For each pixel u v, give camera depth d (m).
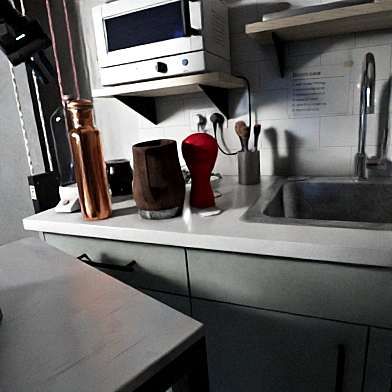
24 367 0.324
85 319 0.401
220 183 1.093
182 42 0.877
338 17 0.775
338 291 0.590
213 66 0.929
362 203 0.949
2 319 0.413
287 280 0.626
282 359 0.681
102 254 0.814
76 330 0.380
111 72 0.995
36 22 0.624
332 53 0.974
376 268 0.551
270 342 0.682
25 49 0.633
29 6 1.394
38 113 1.546
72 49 1.364
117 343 0.352
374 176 0.999
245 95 1.117
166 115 1.262
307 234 0.588
